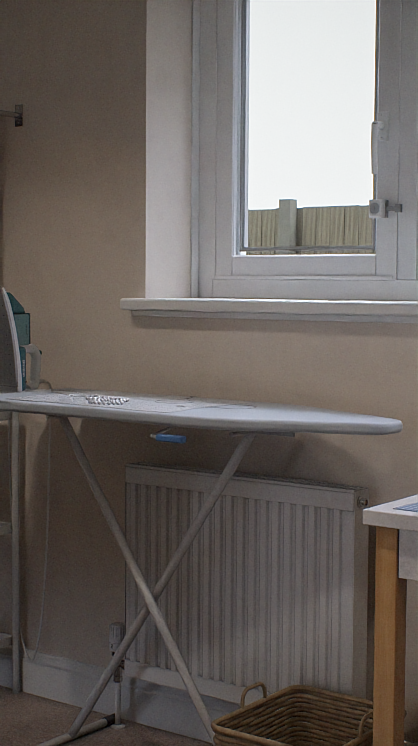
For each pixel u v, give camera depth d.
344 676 2.903
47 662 3.575
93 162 3.399
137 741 3.245
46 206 3.509
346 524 2.879
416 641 2.893
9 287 3.611
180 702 3.291
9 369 3.290
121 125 3.335
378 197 3.146
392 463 2.907
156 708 3.341
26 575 3.629
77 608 3.517
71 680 3.519
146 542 3.231
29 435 3.594
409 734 2.916
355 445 2.962
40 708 3.492
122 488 3.397
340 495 2.877
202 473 3.113
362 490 2.884
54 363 3.522
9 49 3.563
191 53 3.422
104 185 3.380
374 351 2.920
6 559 3.674
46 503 3.567
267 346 3.095
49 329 3.526
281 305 3.011
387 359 2.901
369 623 2.964
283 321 3.064
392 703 2.340
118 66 3.331
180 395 3.263
